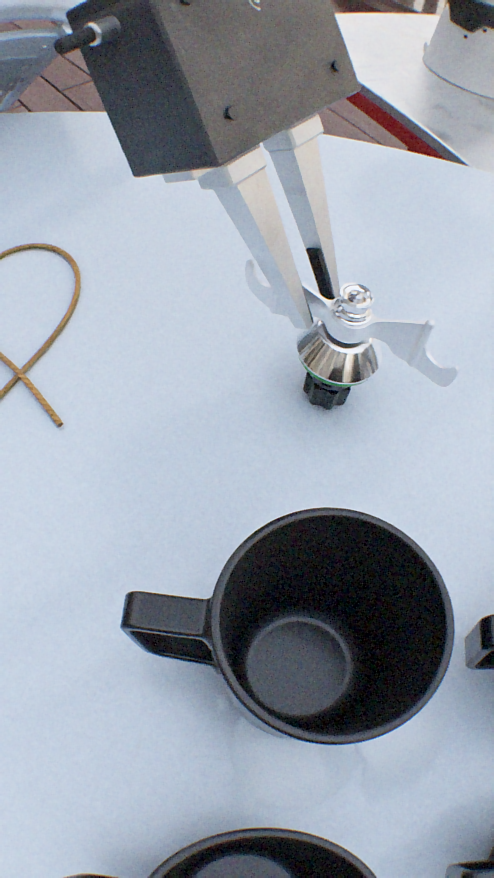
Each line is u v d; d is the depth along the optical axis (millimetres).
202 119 213
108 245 428
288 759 274
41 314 391
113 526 326
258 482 348
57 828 242
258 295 343
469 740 285
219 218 452
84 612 301
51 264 414
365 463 361
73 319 391
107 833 245
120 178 469
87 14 199
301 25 236
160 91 212
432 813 263
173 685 288
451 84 688
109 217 443
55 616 298
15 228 431
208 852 236
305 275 430
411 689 224
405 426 376
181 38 195
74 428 352
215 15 202
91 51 215
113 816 250
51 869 229
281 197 473
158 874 167
